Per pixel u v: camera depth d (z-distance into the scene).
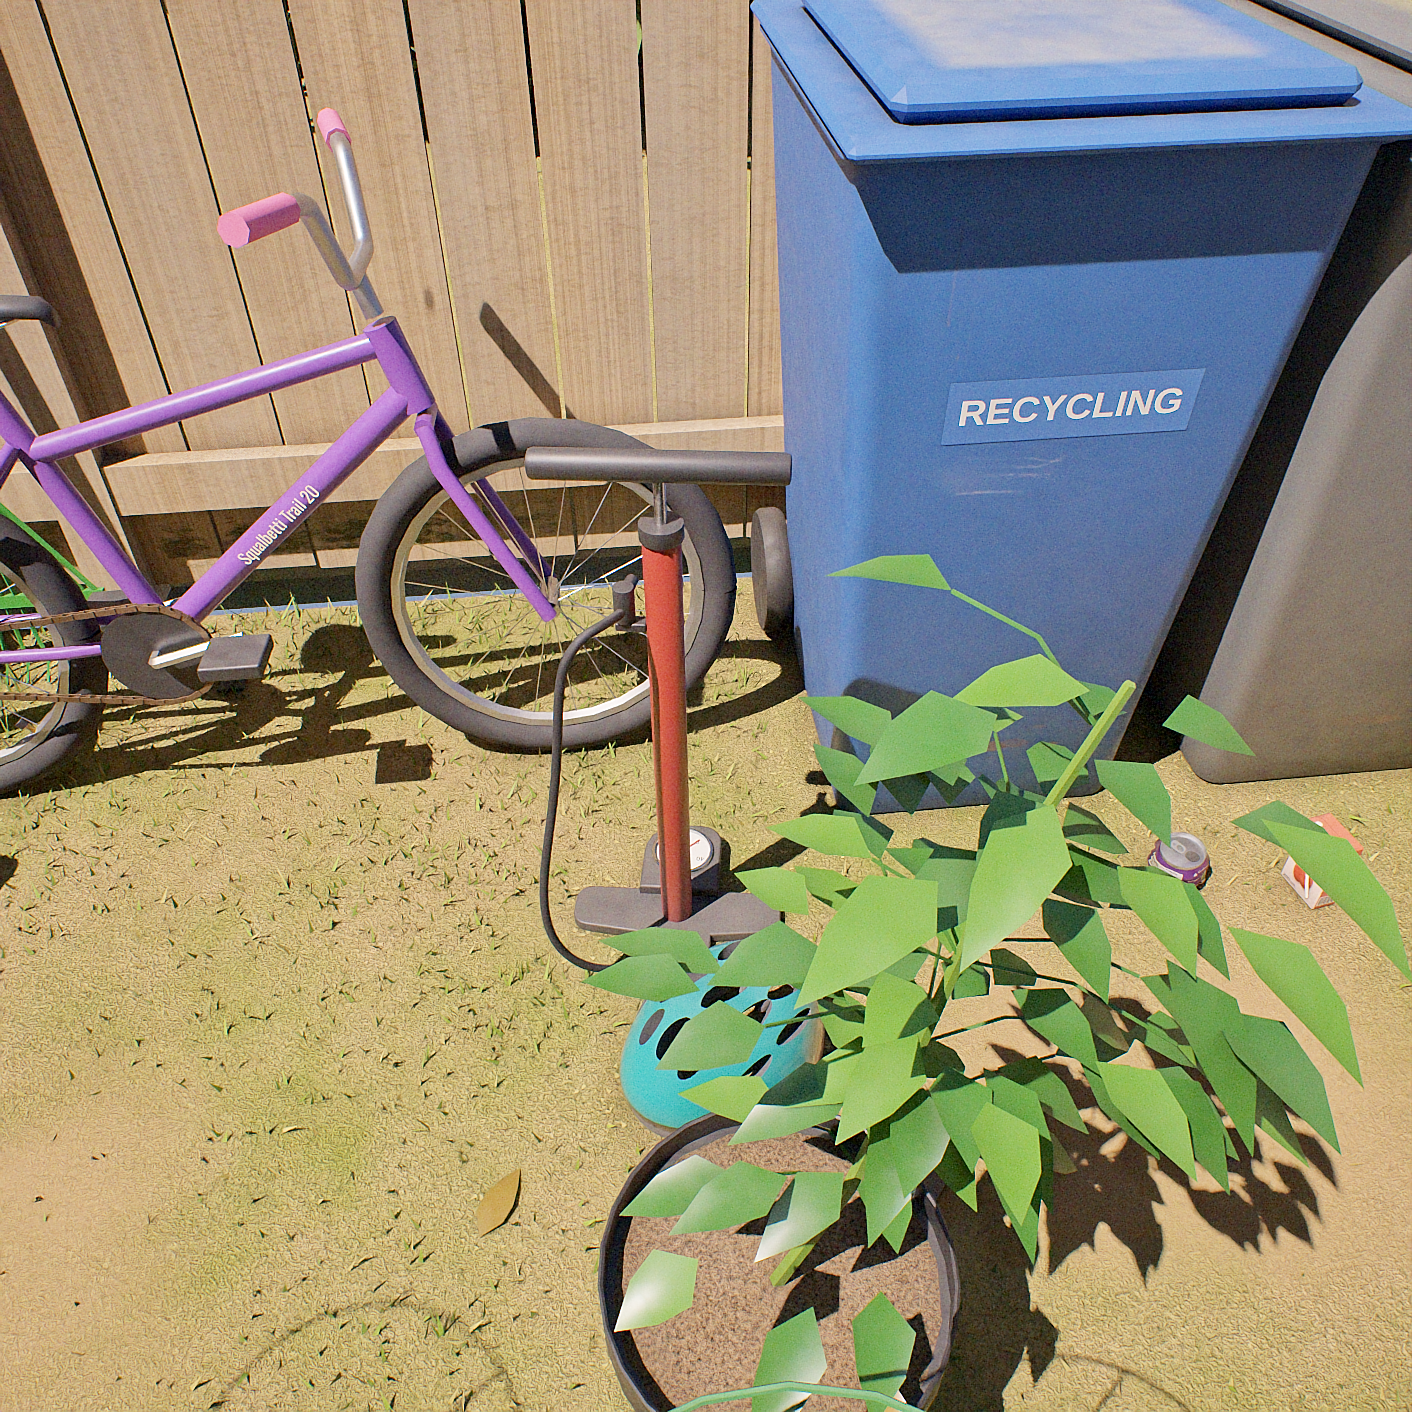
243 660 1.403
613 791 1.649
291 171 1.573
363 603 1.523
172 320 1.688
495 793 1.648
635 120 1.578
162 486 1.815
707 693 1.806
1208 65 1.017
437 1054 1.334
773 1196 0.754
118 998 1.397
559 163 1.604
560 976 1.413
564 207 1.643
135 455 1.812
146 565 1.937
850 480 1.231
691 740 1.726
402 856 1.562
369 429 1.390
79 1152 1.249
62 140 1.520
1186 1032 0.508
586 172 1.615
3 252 1.563
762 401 1.869
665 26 1.508
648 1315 0.688
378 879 1.532
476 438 1.412
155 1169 1.235
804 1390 0.520
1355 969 1.406
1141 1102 0.580
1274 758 1.612
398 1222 1.189
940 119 0.999
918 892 0.512
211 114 1.518
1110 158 1.007
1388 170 1.093
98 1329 1.115
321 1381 1.078
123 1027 1.367
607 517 1.981
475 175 1.602
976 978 0.849
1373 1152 1.231
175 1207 1.203
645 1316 0.688
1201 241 1.069
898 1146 0.662
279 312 1.695
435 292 1.700
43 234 1.593
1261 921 1.462
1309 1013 0.493
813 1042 1.266
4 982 1.417
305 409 1.796
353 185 1.340
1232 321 1.130
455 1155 1.242
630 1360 0.882
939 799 1.597
